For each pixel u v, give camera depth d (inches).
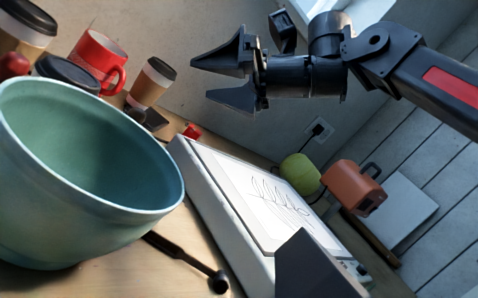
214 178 21.49
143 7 26.57
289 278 2.99
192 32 30.23
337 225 46.08
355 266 28.28
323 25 17.86
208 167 22.23
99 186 13.94
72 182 13.63
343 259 27.28
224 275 16.13
